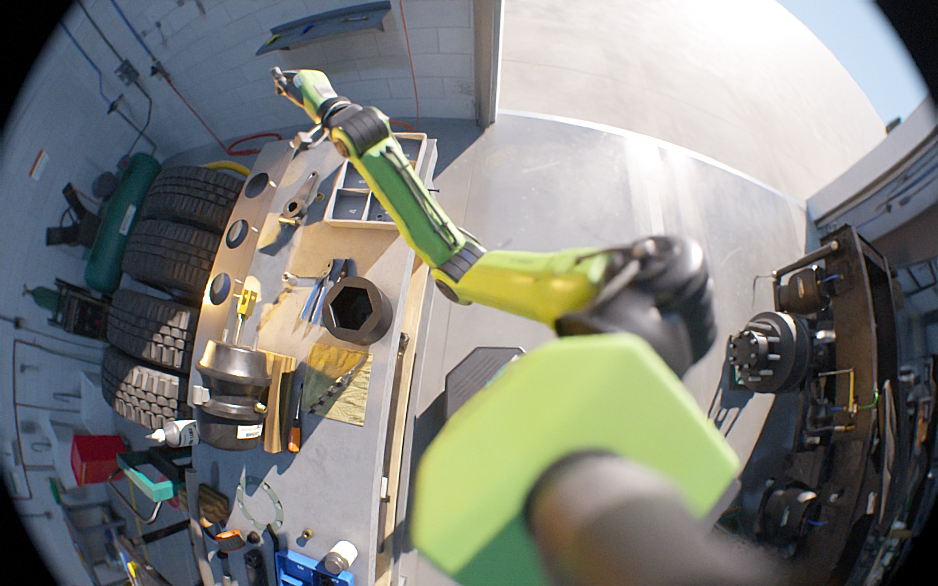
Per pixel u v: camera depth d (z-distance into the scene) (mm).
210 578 465
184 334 838
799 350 891
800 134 2319
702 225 1860
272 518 648
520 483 140
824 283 895
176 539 1244
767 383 1026
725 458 136
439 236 463
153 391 706
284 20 1103
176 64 1092
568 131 2055
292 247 853
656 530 57
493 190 1918
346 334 664
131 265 737
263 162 892
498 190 1918
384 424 779
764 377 1045
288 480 683
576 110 2119
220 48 1145
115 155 1456
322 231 863
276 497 666
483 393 240
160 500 656
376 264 832
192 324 873
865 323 605
